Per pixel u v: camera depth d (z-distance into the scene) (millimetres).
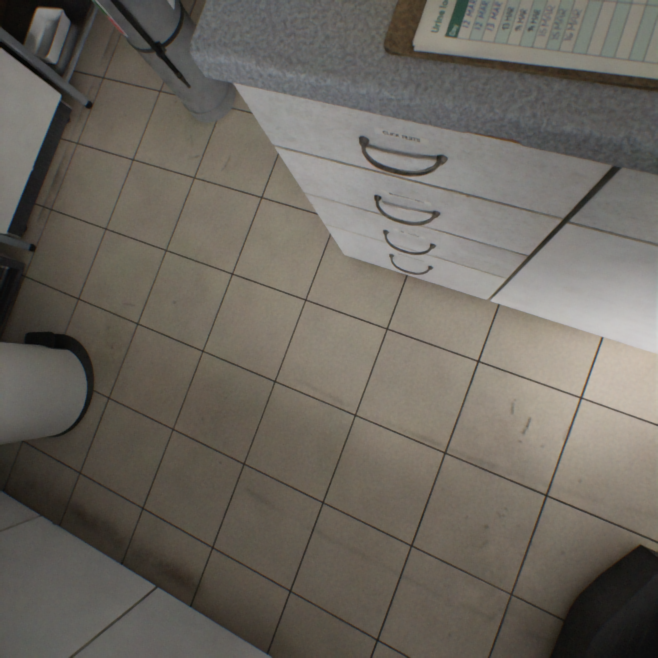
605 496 1048
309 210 1324
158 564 1303
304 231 1319
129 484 1358
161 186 1463
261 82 401
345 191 671
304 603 1187
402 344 1208
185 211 1429
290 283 1310
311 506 1214
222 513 1274
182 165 1453
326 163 590
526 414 1111
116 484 1369
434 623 1105
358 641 1143
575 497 1063
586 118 305
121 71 1564
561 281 713
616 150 312
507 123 328
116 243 1479
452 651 1087
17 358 1214
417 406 1178
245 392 1302
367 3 357
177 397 1355
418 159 483
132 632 998
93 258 1495
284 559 1215
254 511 1252
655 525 1017
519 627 1058
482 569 1093
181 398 1351
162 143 1483
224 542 1262
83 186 1543
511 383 1129
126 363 1413
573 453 1075
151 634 1012
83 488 1396
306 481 1226
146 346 1403
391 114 374
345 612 1159
